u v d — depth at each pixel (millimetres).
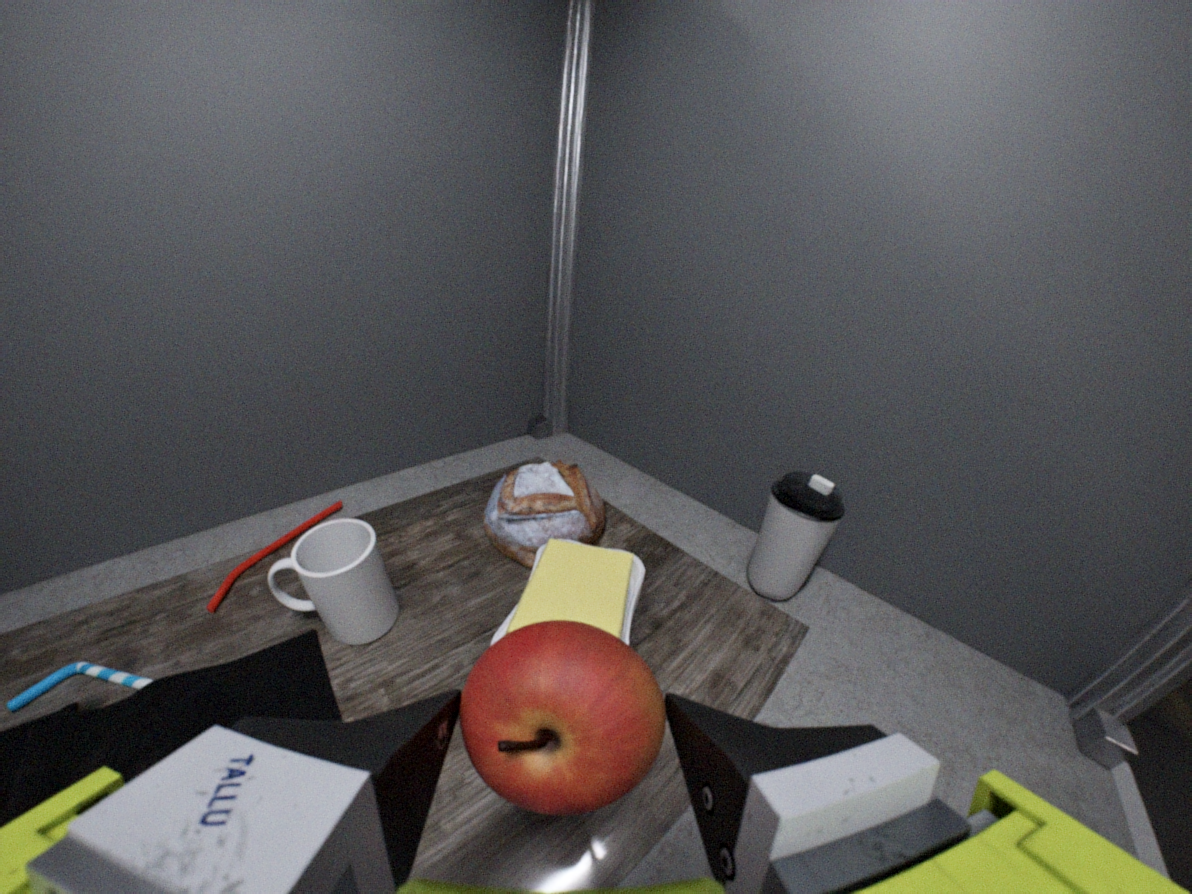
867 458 368
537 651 94
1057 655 212
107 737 133
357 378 492
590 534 439
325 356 446
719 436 521
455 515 498
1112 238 138
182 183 238
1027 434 229
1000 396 244
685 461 579
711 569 434
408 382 553
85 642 185
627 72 435
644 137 461
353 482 541
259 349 377
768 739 62
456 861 149
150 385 286
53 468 216
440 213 479
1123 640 162
